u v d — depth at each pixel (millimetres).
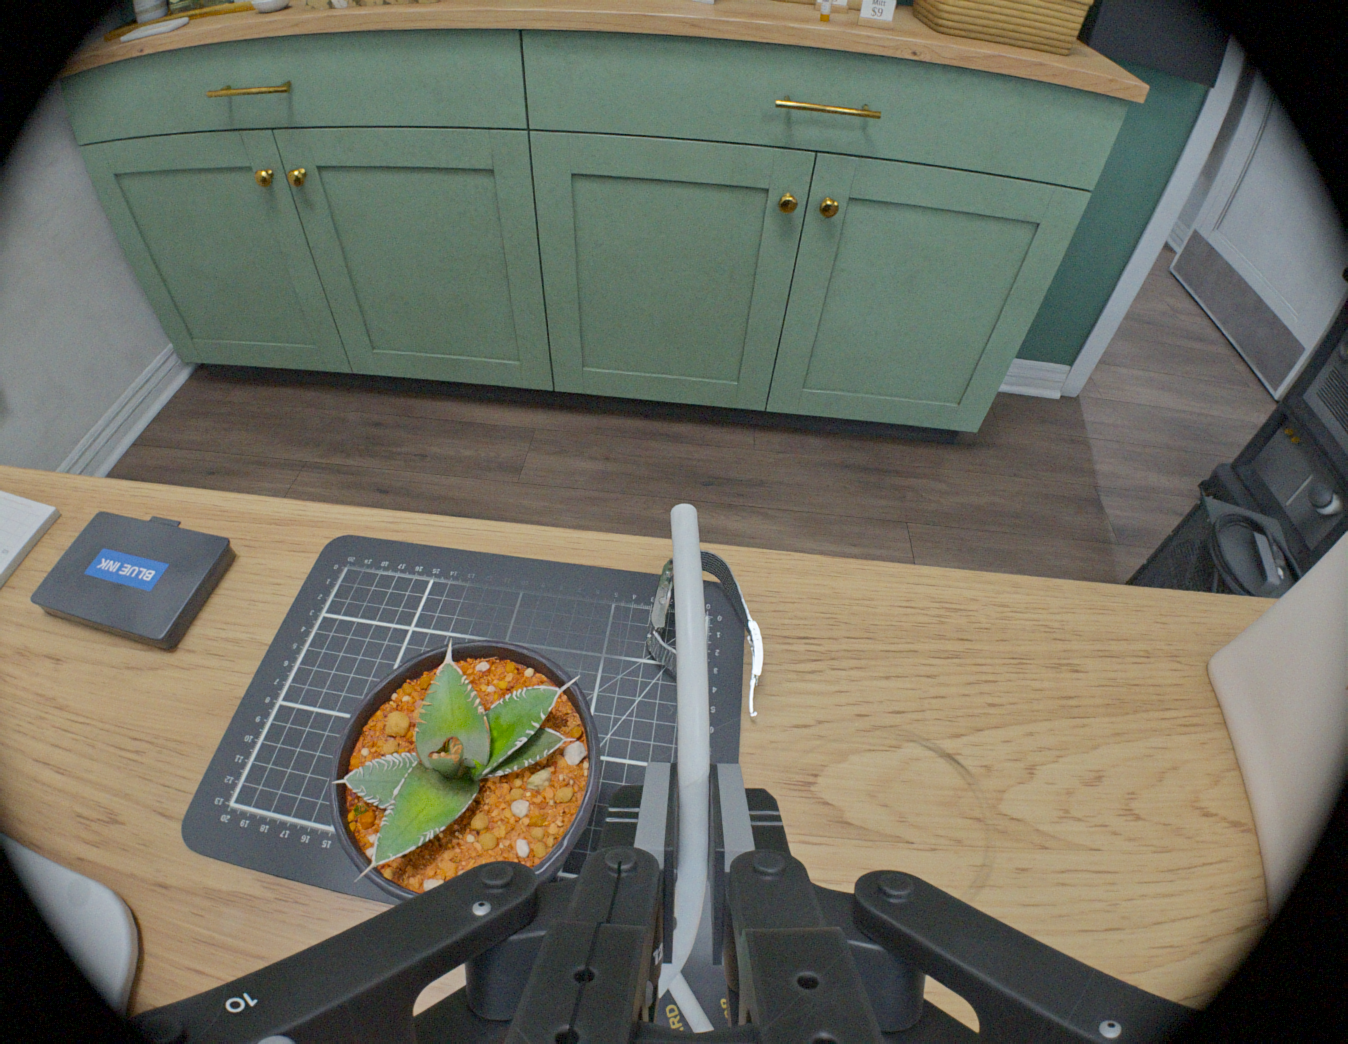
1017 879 255
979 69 906
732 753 288
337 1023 65
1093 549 1363
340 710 293
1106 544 1374
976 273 1185
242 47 982
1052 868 258
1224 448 1618
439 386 1605
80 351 1313
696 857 130
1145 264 1414
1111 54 1054
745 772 285
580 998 63
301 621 323
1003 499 1453
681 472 1471
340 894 243
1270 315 1796
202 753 276
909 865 260
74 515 365
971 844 265
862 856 262
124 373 1455
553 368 1452
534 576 347
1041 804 276
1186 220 2420
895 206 1112
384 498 1386
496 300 1344
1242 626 342
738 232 1182
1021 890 252
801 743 295
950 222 1119
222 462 1441
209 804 259
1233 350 1966
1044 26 902
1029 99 941
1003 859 261
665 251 1225
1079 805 276
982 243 1140
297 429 1522
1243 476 1328
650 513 1386
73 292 1267
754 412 1563
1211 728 300
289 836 254
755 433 1569
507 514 1369
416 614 329
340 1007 66
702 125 1040
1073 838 266
